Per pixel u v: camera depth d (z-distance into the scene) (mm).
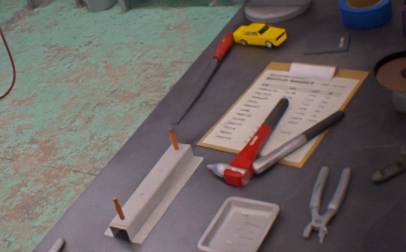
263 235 967
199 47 3533
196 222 1071
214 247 1004
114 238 1109
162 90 3279
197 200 1117
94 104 3401
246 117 1267
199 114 1339
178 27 3838
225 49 1501
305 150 1122
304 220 990
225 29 1622
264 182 1095
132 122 3122
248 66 1433
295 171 1091
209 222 1061
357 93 1212
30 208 2818
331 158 1086
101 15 4417
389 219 927
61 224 1191
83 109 3396
